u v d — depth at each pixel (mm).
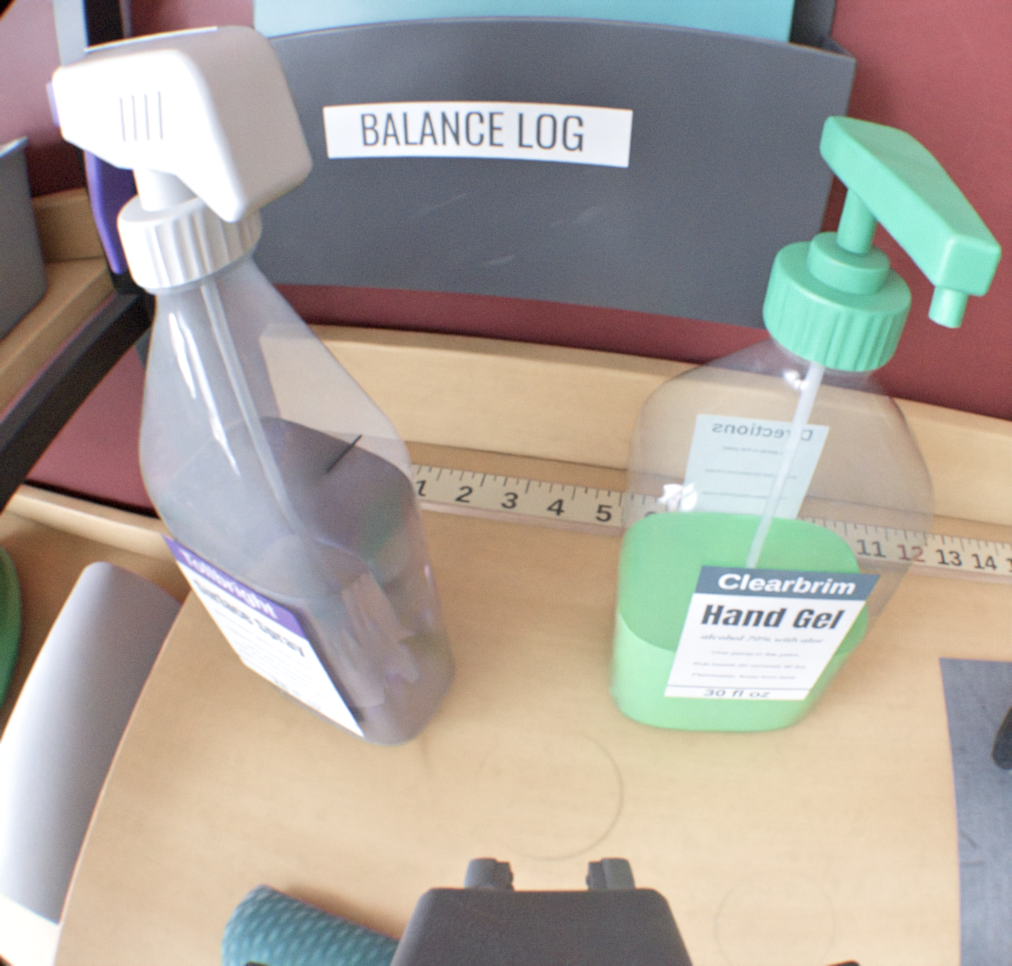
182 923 197
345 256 267
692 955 218
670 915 68
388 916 219
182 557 203
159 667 280
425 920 63
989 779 269
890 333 158
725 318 270
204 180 110
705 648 228
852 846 251
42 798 317
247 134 107
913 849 248
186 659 285
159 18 230
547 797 263
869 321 152
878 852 248
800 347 163
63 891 292
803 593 203
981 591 349
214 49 96
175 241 123
